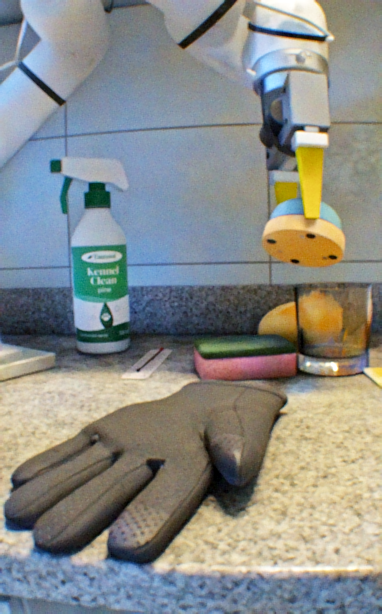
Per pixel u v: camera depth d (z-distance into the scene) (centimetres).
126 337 64.0
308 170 42.2
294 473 29.3
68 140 75.2
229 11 47.1
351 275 72.2
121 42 72.1
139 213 75.2
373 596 19.6
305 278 73.2
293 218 43.1
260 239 73.3
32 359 53.8
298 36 43.9
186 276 75.5
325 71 45.6
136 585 20.9
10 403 43.7
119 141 74.2
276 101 44.9
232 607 20.5
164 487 24.6
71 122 74.7
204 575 20.4
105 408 42.3
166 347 65.8
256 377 49.5
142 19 71.2
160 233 75.2
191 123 72.4
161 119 72.9
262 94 46.5
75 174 60.8
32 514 23.5
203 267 75.0
